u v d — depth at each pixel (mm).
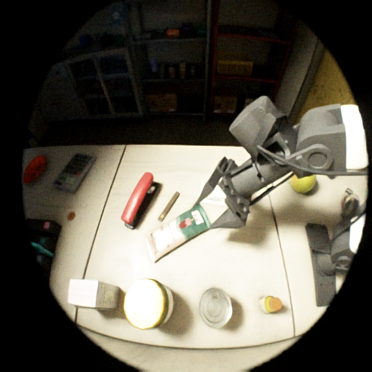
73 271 353
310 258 374
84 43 1597
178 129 2070
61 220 427
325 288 320
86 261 370
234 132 243
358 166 157
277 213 447
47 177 514
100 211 447
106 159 560
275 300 271
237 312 317
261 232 417
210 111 2042
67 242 392
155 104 2004
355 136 142
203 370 173
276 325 298
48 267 339
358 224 238
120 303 323
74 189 475
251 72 1809
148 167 540
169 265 372
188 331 298
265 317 309
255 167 262
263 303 296
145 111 2061
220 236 412
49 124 2141
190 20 1654
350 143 150
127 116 2063
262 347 264
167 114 2092
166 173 526
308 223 416
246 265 372
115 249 390
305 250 386
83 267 360
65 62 1490
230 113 2076
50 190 484
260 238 408
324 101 1149
